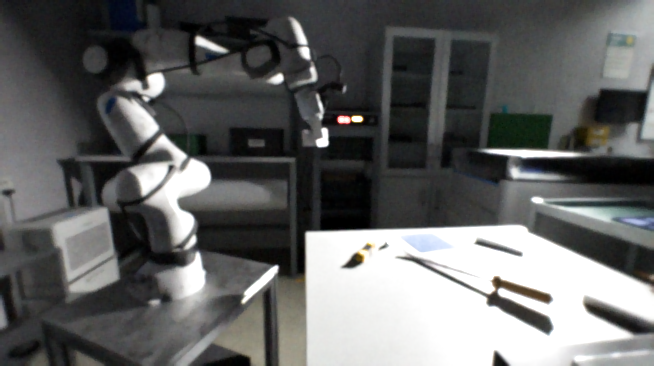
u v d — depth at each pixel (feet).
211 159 5.445
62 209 4.956
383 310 1.474
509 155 3.724
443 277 1.839
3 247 4.251
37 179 4.795
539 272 1.931
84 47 5.819
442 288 1.702
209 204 5.874
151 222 2.182
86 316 2.077
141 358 1.695
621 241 3.680
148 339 1.854
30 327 3.398
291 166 5.738
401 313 1.451
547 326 1.366
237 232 7.653
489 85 6.197
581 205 3.060
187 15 6.542
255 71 2.086
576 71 7.980
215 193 5.829
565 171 3.599
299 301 5.293
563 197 3.660
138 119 2.237
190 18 6.561
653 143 8.740
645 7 7.874
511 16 7.464
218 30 6.679
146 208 2.063
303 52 2.083
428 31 5.821
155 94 2.501
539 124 6.518
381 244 2.398
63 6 5.311
